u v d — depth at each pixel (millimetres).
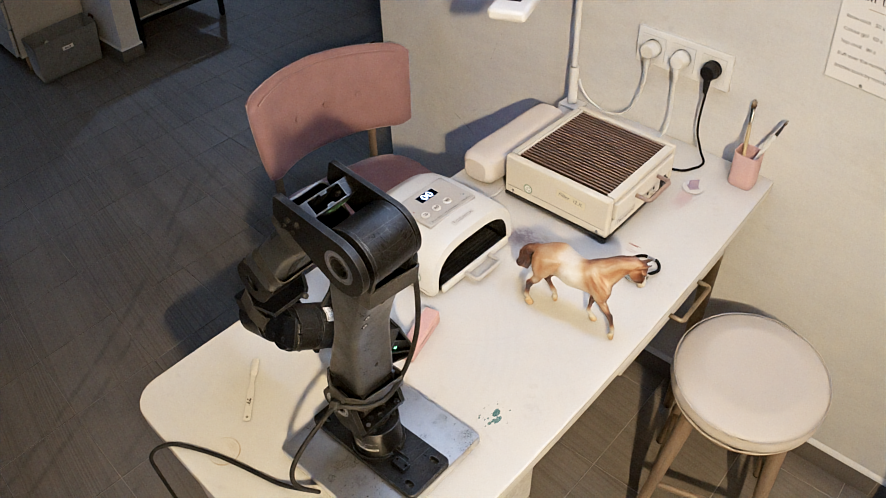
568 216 1257
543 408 970
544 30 1608
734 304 1636
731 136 1409
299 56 3572
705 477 1688
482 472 894
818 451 1652
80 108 3279
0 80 3657
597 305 1119
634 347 1051
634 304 1119
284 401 986
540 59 1665
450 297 1141
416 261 673
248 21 3991
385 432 848
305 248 646
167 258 2377
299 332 846
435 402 983
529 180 1278
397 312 1118
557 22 1569
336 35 3760
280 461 909
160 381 1012
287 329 851
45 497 1638
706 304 1582
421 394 994
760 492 1311
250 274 815
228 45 3736
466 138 2011
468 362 1037
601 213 1195
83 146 2989
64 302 2213
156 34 3945
